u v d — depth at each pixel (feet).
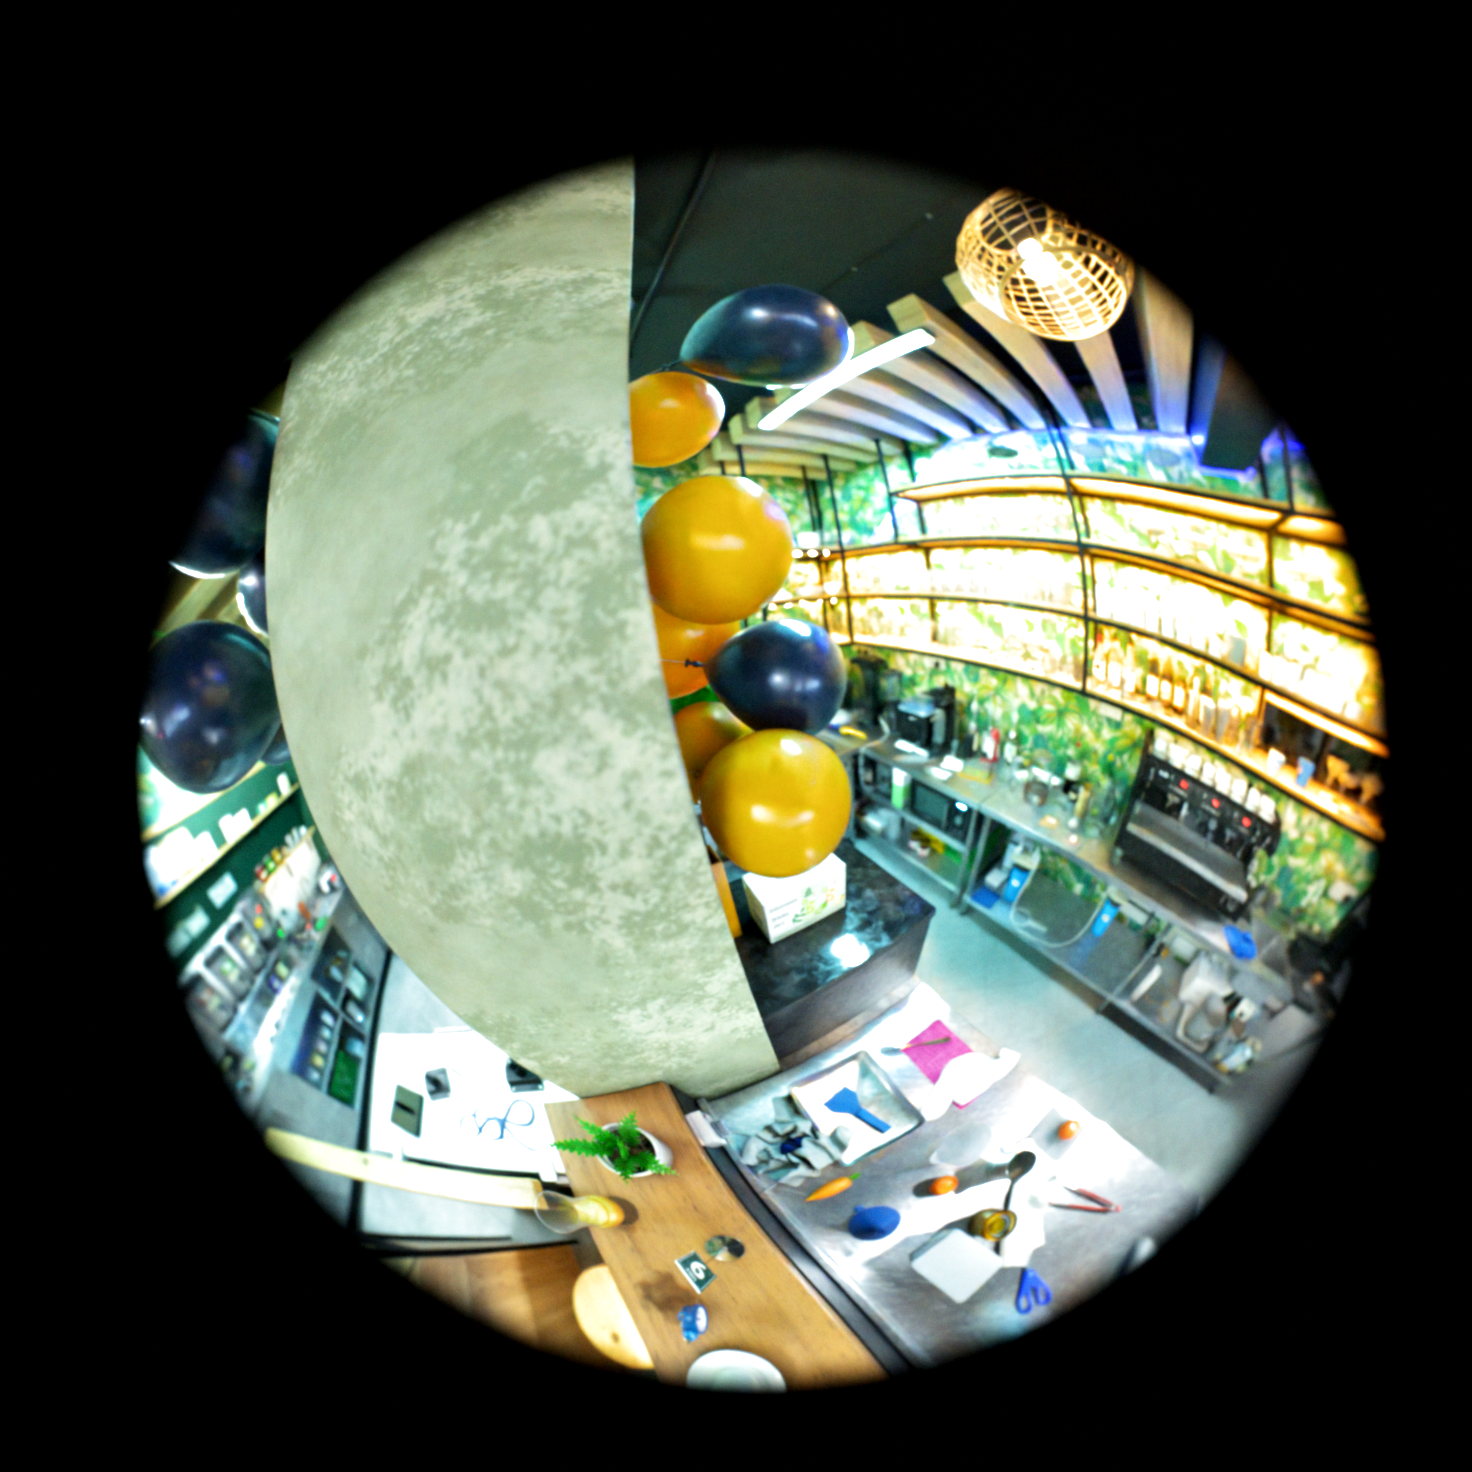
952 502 5.319
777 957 2.355
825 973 2.169
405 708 0.596
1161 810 2.832
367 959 3.805
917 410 3.359
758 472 7.154
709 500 0.982
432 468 0.354
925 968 5.629
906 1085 1.871
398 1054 1.302
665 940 1.246
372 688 0.508
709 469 6.477
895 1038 2.339
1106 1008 2.941
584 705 0.873
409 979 4.787
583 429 0.558
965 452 4.271
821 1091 1.995
